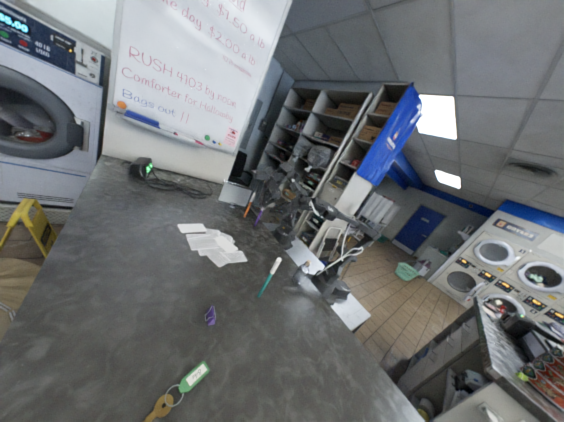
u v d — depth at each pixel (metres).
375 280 3.575
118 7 0.625
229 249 0.612
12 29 1.019
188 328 0.346
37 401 0.210
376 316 2.503
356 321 0.877
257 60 0.933
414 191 7.614
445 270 4.987
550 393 0.693
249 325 0.407
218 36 0.804
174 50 0.753
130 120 0.745
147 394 0.251
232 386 0.300
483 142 2.588
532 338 1.036
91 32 2.150
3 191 1.311
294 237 1.396
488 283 4.401
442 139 3.083
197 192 0.905
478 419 0.741
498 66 1.482
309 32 2.185
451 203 6.719
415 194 7.575
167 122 0.867
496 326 1.188
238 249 0.641
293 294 0.564
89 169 1.495
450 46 1.515
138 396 0.246
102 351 0.268
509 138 2.243
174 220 0.620
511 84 1.573
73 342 0.263
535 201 3.657
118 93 0.732
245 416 0.276
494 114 1.989
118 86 0.722
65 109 1.241
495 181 3.668
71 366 0.243
